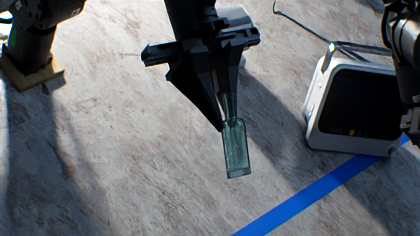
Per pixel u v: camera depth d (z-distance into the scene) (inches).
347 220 68.00
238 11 70.98
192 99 54.94
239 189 66.22
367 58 78.56
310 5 79.86
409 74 64.85
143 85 68.55
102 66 68.24
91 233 60.14
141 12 72.61
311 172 69.39
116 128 65.52
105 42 69.63
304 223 66.50
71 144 63.47
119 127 65.66
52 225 59.50
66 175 61.95
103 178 62.82
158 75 69.59
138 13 72.44
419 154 74.30
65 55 67.63
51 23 62.08
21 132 62.64
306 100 71.05
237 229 64.23
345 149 71.46
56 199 60.67
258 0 77.97
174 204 63.60
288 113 71.94
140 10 72.69
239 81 72.06
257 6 77.51
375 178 71.25
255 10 77.16
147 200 63.03
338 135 70.70
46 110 64.34
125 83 68.08
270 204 66.41
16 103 63.81
